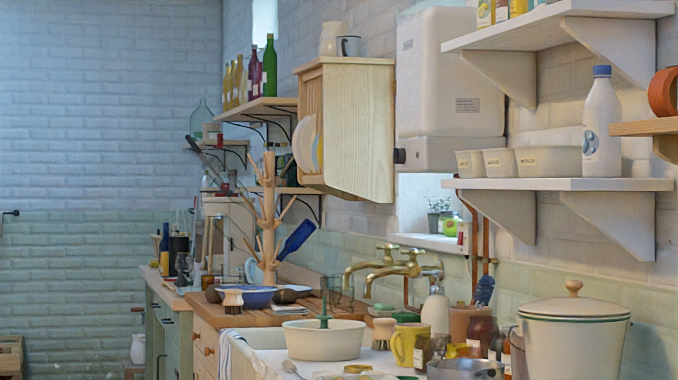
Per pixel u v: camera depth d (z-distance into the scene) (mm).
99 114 7637
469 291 3103
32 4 7530
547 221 2611
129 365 6745
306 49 5164
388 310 3680
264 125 6216
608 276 2324
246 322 3699
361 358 2827
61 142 7579
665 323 2098
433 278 3320
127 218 7681
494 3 2622
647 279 2167
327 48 4026
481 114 2806
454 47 2608
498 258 2907
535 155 2220
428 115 2784
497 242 2907
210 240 5919
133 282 7693
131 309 7380
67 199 7593
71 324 7602
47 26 7556
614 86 2300
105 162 7646
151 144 7715
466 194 2624
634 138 2215
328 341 2760
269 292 3912
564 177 2204
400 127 2966
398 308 3755
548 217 2606
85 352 7624
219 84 7820
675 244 2069
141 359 6763
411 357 2679
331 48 4021
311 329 2755
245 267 4851
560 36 2385
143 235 7706
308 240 5111
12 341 7518
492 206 2638
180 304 4598
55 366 7580
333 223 4645
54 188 7574
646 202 2124
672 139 1849
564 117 2521
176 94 7751
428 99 2784
